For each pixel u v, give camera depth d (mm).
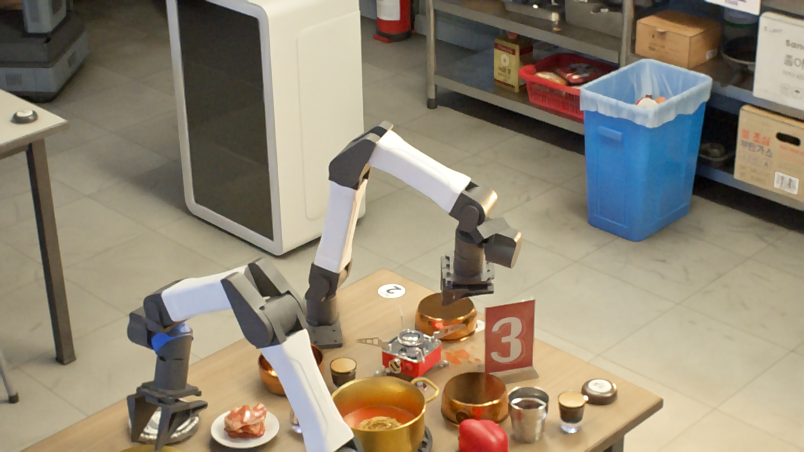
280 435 2612
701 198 5113
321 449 2301
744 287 4553
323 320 2916
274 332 2263
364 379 2597
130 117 5876
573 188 5205
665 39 4942
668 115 4657
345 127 4760
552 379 2753
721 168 4960
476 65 5866
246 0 4425
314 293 2877
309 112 4620
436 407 2679
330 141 4731
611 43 5161
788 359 4180
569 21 5335
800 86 4565
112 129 5772
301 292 4587
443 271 2795
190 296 2381
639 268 4676
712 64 4962
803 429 3874
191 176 4995
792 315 4396
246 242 4894
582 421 2629
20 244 4918
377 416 2598
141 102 6015
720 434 3864
